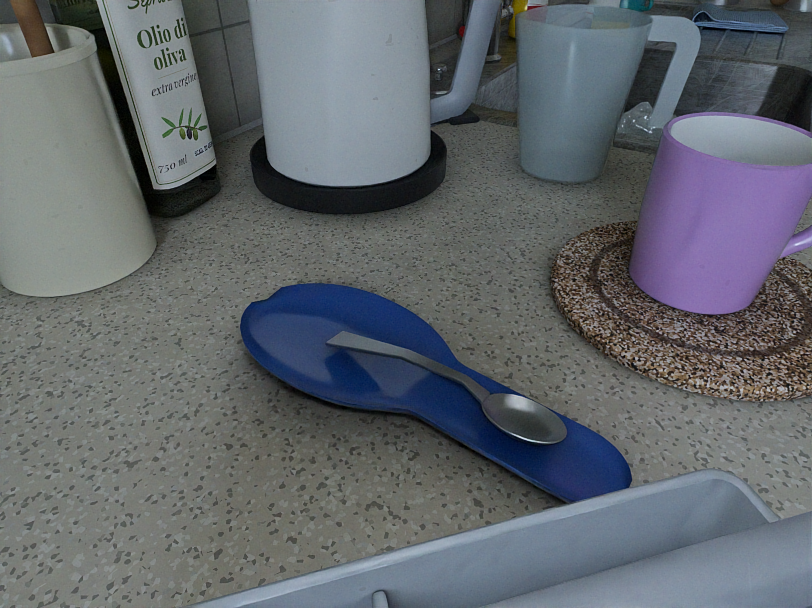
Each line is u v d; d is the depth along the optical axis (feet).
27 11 1.033
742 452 0.880
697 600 0.208
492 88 2.499
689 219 0.997
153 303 1.174
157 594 0.703
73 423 0.919
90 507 0.798
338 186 1.481
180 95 1.341
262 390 0.978
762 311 1.111
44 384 0.988
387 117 1.406
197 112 1.406
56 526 0.775
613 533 0.452
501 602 0.208
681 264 1.048
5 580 0.717
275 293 1.106
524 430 0.864
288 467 0.852
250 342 0.968
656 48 2.883
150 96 1.270
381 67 1.334
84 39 1.133
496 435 0.866
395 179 1.518
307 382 0.919
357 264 1.296
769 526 0.233
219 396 0.967
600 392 0.979
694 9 3.600
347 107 1.360
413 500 0.808
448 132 1.964
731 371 0.977
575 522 0.423
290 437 0.897
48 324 1.118
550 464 0.829
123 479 0.835
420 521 0.782
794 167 0.899
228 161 1.755
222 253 1.330
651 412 0.944
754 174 0.907
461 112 1.704
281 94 1.386
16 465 0.854
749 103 2.779
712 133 1.120
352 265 1.293
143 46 1.217
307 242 1.373
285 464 0.856
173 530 0.770
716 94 2.830
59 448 0.879
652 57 2.895
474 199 1.560
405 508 0.798
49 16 1.332
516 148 1.852
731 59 2.737
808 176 0.914
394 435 0.901
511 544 0.416
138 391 0.975
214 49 1.756
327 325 1.088
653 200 1.060
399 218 1.471
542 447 0.857
